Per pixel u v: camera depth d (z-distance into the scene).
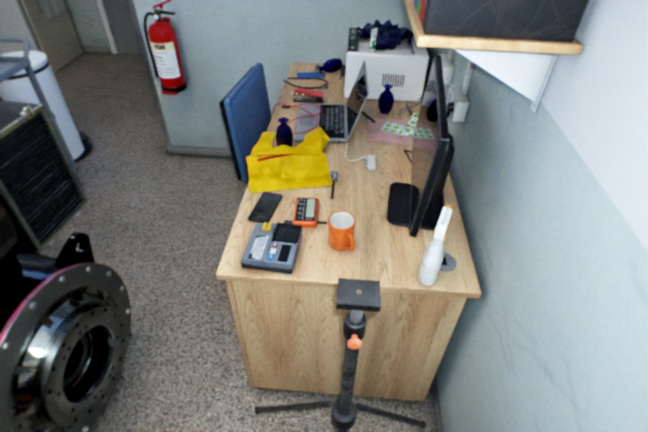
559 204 0.786
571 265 0.731
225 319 1.906
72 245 1.349
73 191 1.262
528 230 0.911
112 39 4.281
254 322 1.325
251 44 2.382
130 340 1.813
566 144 0.774
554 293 0.783
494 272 1.095
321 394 1.648
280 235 1.221
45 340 1.193
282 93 2.045
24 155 1.056
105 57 4.310
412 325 1.267
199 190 2.629
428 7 0.725
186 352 1.775
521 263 0.935
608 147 0.647
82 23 4.203
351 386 0.976
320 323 1.299
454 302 1.176
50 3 3.759
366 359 1.423
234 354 1.773
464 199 1.411
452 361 1.424
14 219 1.004
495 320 1.065
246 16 2.280
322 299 1.215
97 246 2.241
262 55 2.420
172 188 2.640
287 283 1.162
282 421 1.566
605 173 0.651
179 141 2.869
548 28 0.724
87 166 2.809
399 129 1.775
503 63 0.856
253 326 1.341
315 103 1.934
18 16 3.598
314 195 1.437
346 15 2.236
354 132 1.768
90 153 2.930
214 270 2.128
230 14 2.280
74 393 1.429
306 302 1.231
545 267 0.824
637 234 0.570
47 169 1.149
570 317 0.723
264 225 1.239
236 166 1.869
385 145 1.693
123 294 1.605
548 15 0.710
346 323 0.805
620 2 0.636
